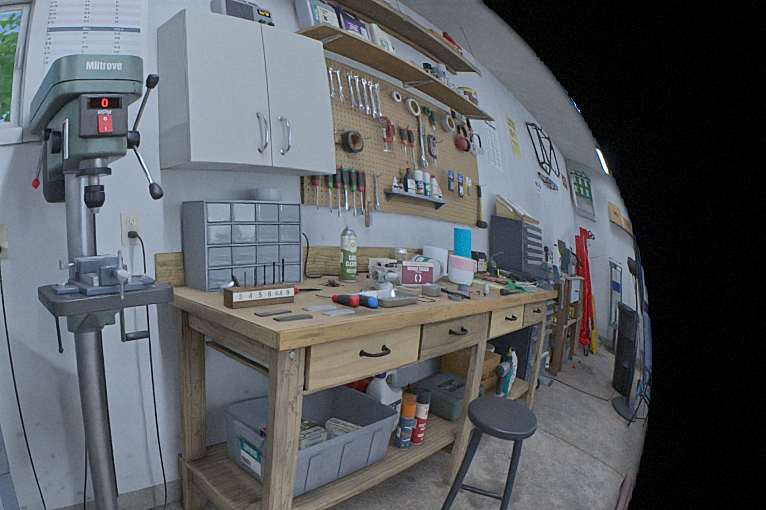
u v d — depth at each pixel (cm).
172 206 155.5
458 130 207.1
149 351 154.1
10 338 143.9
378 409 171.9
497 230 242.7
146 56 133.1
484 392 220.0
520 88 223.7
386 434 161.9
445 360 236.3
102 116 86.0
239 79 126.3
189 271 157.8
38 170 108.0
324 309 122.2
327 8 138.4
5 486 102.5
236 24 118.8
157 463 182.0
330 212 185.7
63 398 157.7
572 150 302.2
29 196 133.5
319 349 115.1
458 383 210.1
